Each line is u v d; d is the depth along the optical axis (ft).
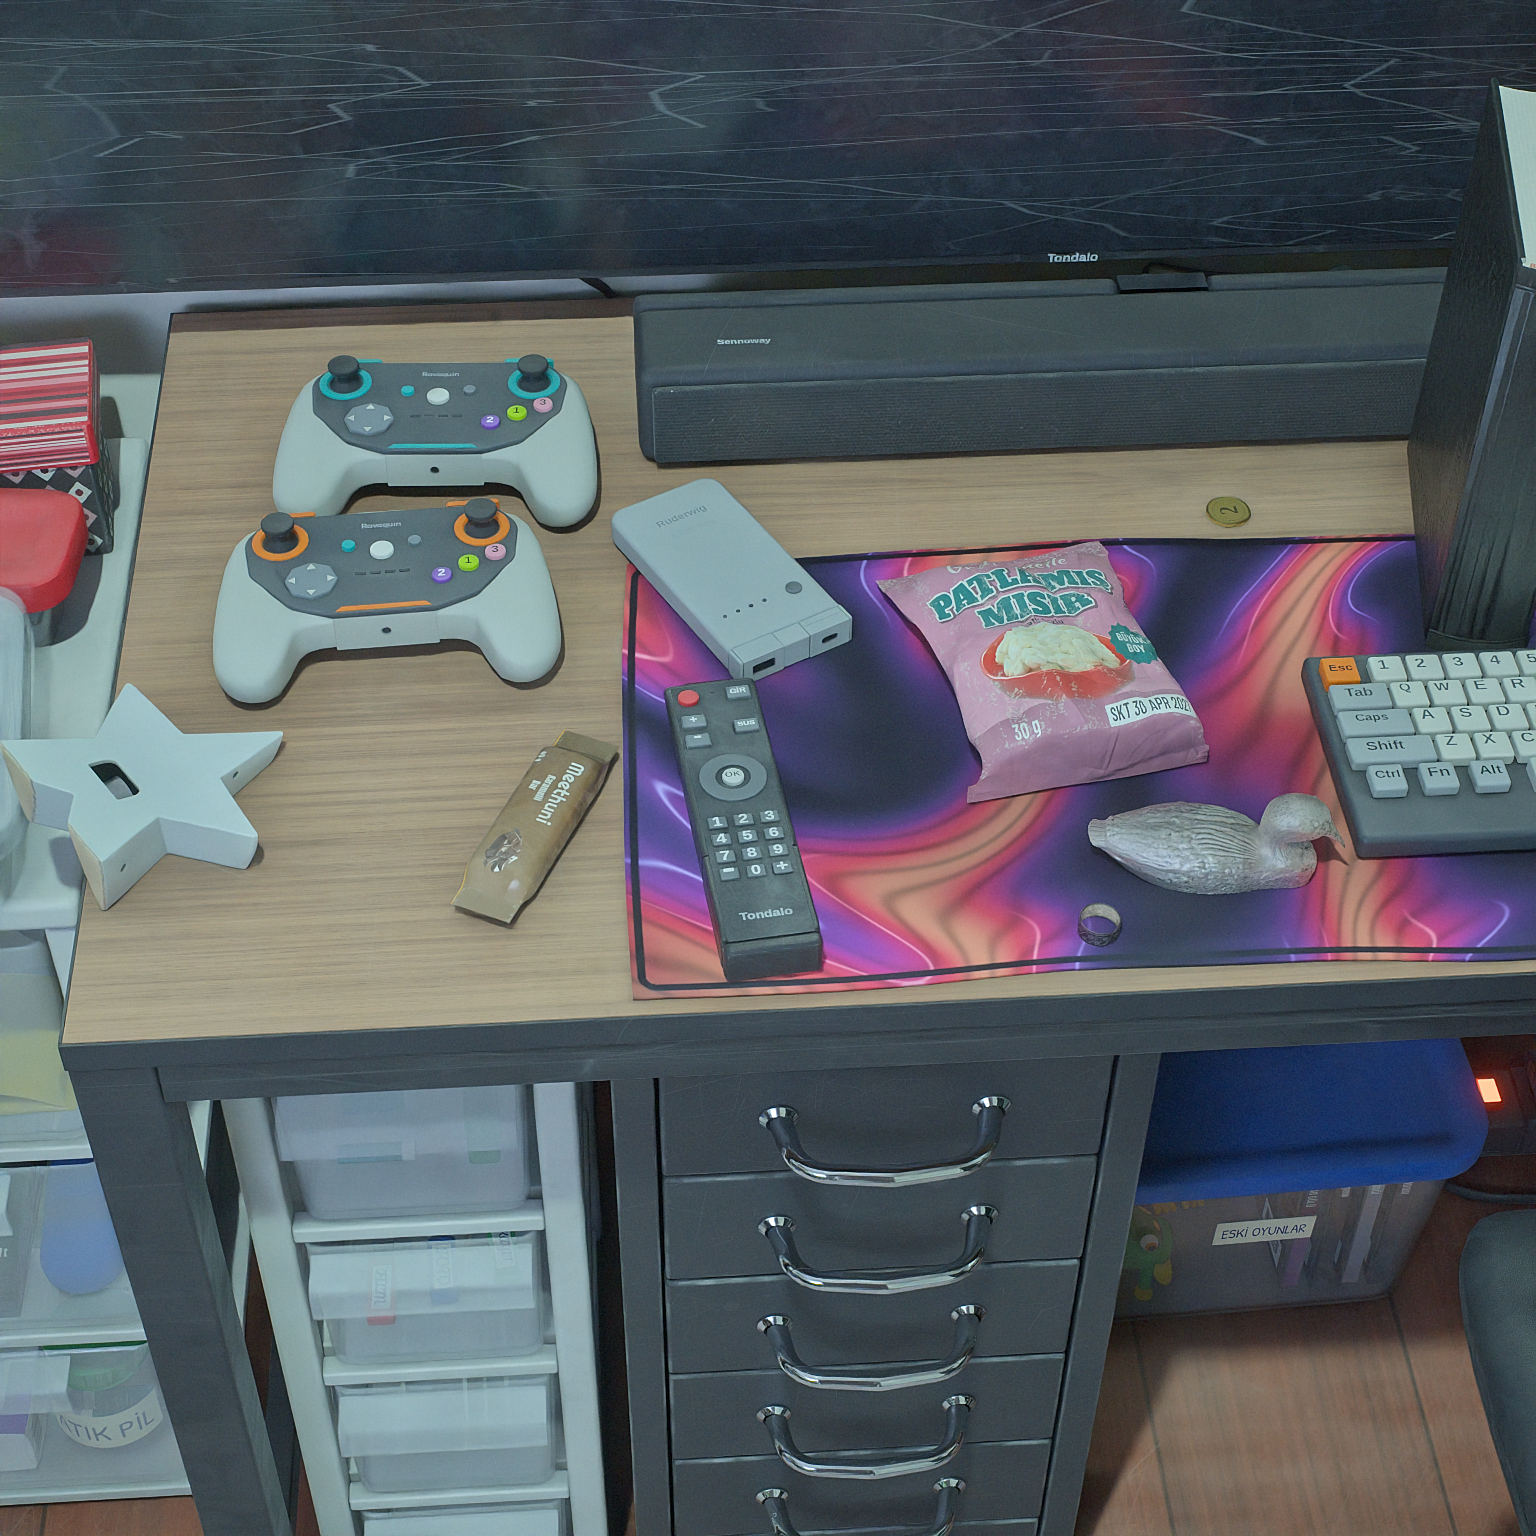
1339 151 4.816
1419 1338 6.214
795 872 3.986
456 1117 6.654
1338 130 4.783
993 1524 5.457
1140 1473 5.959
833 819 4.169
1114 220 4.896
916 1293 4.821
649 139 4.697
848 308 4.795
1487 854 4.123
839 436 4.752
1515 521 4.230
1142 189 4.849
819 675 4.403
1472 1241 3.822
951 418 4.740
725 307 4.818
